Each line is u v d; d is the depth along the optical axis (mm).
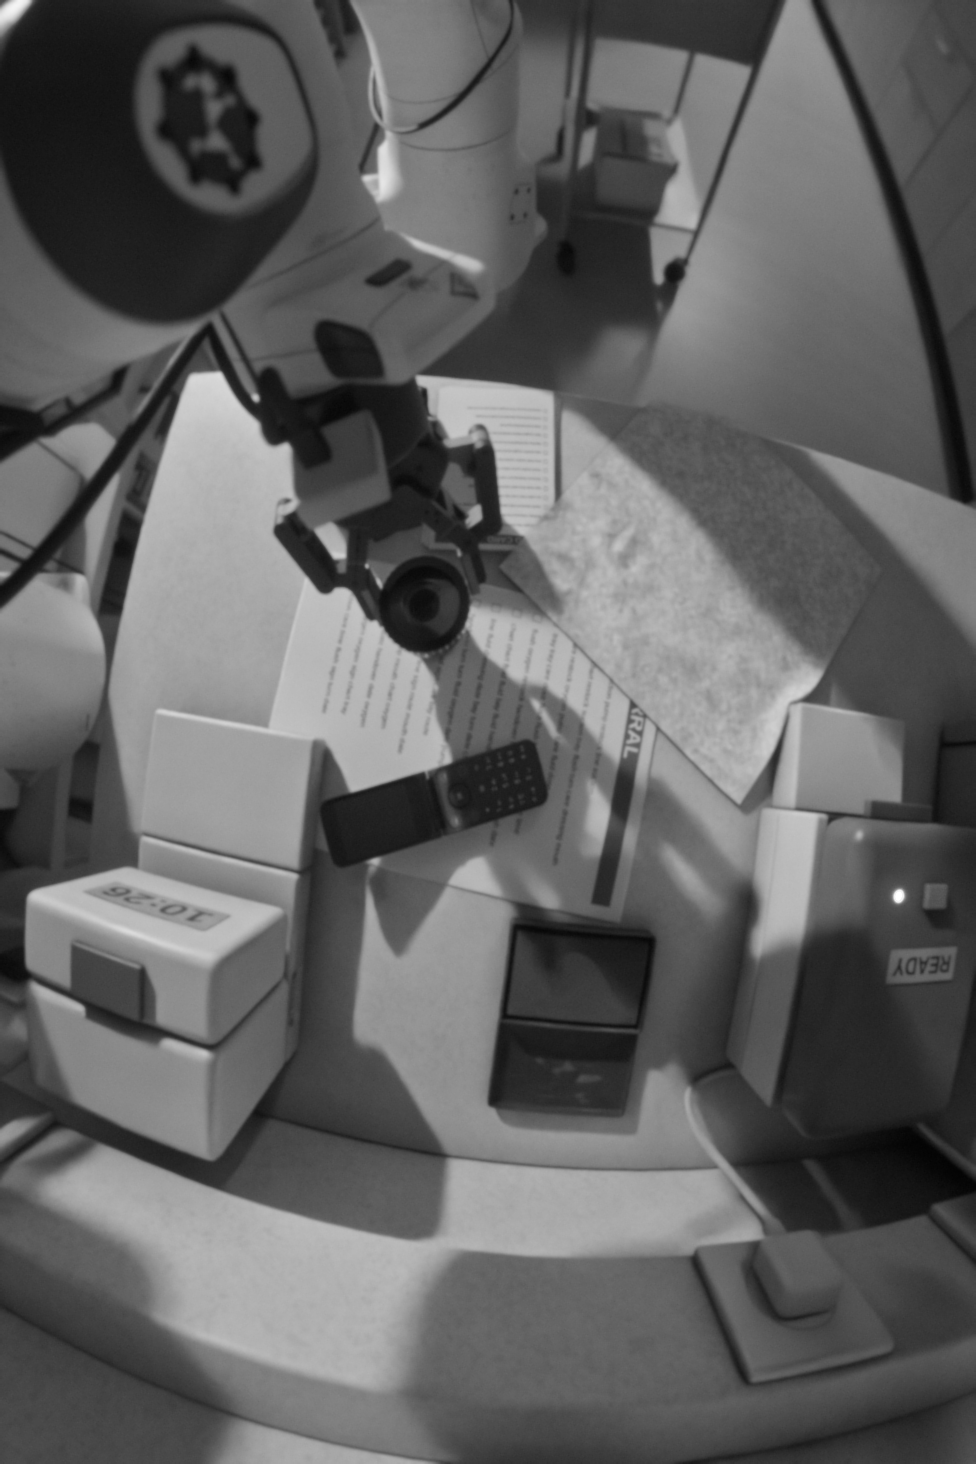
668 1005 373
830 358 1440
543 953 364
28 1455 84
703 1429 131
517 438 417
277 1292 170
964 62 958
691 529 412
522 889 382
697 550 410
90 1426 104
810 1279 166
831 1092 244
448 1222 288
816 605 406
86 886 268
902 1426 124
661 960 377
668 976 375
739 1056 343
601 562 408
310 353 183
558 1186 336
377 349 169
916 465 1402
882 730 363
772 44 1707
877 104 1463
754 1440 129
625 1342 166
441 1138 359
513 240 405
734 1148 357
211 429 423
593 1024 364
